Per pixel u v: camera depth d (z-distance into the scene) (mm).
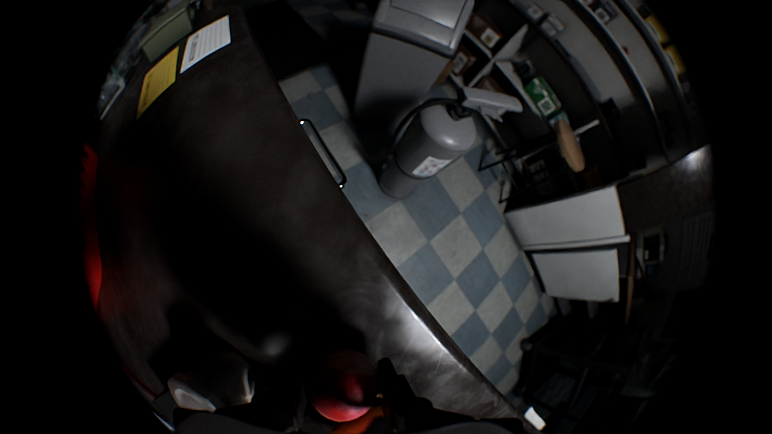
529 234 1168
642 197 384
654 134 376
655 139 381
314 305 106
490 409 122
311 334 100
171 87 80
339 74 1115
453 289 1060
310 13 1176
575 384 518
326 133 1009
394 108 958
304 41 1082
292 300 102
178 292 69
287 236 110
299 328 99
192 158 91
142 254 55
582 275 842
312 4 1216
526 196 1441
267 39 983
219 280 87
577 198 739
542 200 1374
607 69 496
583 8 313
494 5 804
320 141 242
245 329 85
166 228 74
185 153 88
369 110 993
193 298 74
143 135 63
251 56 120
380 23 480
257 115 115
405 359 115
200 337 67
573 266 894
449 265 1082
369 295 118
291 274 106
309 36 1106
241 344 81
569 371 887
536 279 1317
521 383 1088
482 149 1363
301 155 122
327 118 1027
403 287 129
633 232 465
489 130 1417
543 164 1177
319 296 108
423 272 1025
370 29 505
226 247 93
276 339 91
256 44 127
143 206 63
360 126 1082
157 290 57
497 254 1214
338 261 117
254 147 111
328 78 1083
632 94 419
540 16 588
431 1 426
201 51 94
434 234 1091
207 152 97
